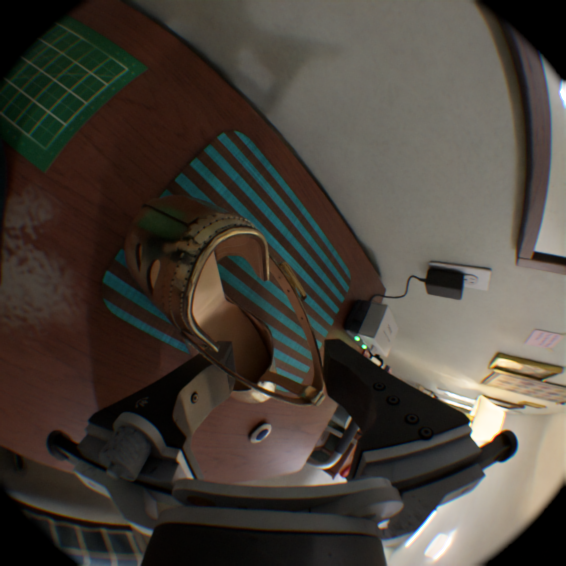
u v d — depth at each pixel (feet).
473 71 0.266
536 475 1.694
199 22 0.402
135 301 0.562
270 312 0.900
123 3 0.222
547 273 0.603
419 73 0.374
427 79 0.377
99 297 0.497
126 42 0.331
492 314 1.206
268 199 0.811
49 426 0.369
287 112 0.733
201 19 0.389
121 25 0.281
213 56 0.553
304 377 1.116
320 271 1.066
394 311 2.189
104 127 0.409
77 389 0.454
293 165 0.873
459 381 4.120
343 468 4.354
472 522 3.138
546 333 0.893
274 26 0.394
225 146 0.661
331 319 1.187
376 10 0.250
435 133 0.523
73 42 0.202
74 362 0.451
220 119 0.633
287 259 0.917
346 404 0.334
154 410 0.228
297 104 0.680
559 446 1.451
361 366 0.323
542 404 2.374
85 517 1.871
